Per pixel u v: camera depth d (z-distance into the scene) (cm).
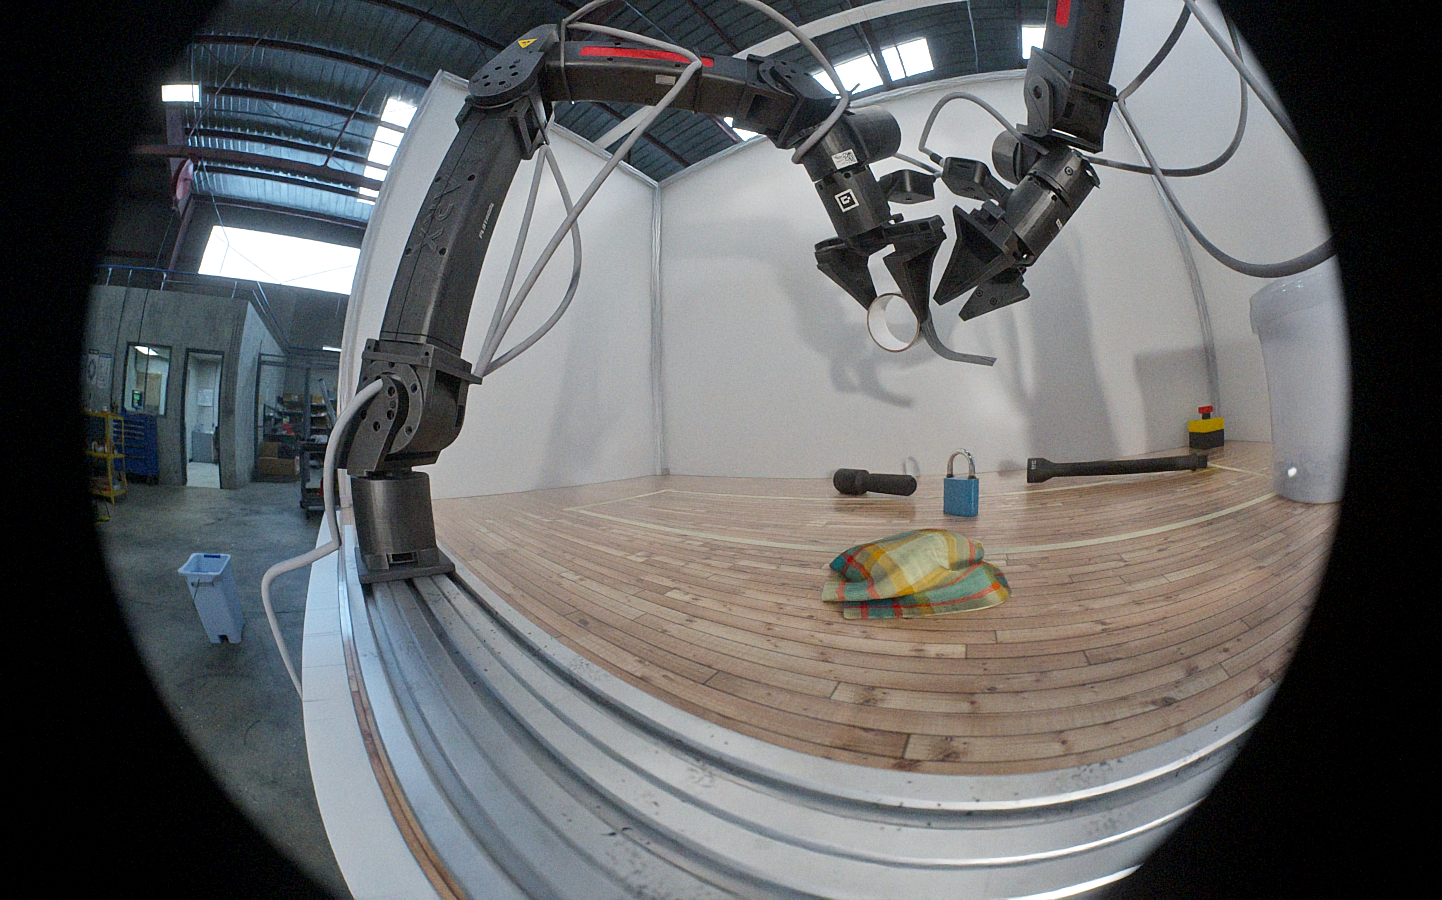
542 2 338.5
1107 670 6.2
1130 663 5.6
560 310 29.6
